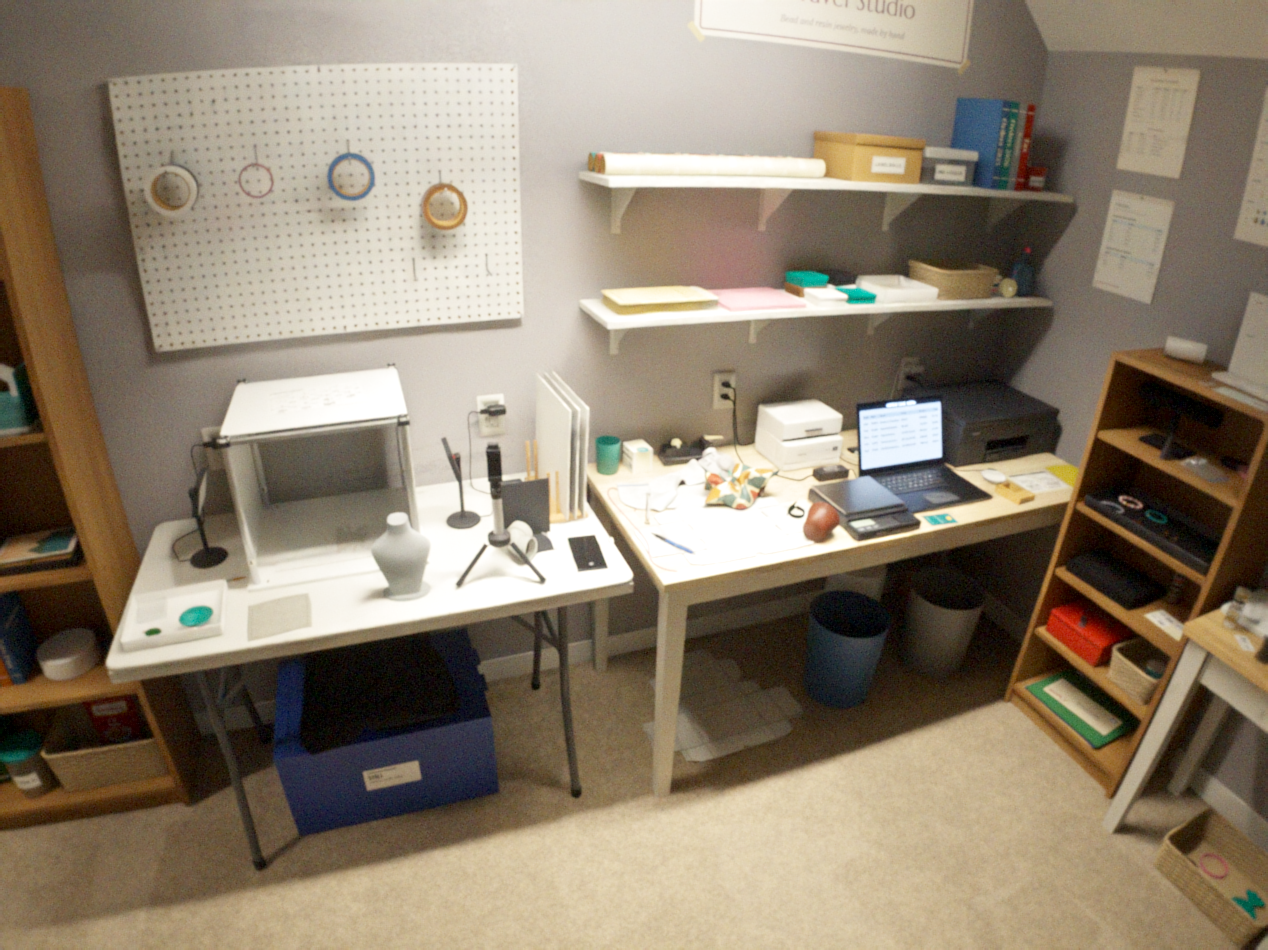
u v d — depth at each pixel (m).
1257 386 1.598
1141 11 1.711
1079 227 2.164
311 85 1.519
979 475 2.194
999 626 2.731
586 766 2.115
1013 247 2.411
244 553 1.710
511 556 1.738
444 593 1.599
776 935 1.652
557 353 2.024
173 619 1.463
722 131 1.908
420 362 1.904
